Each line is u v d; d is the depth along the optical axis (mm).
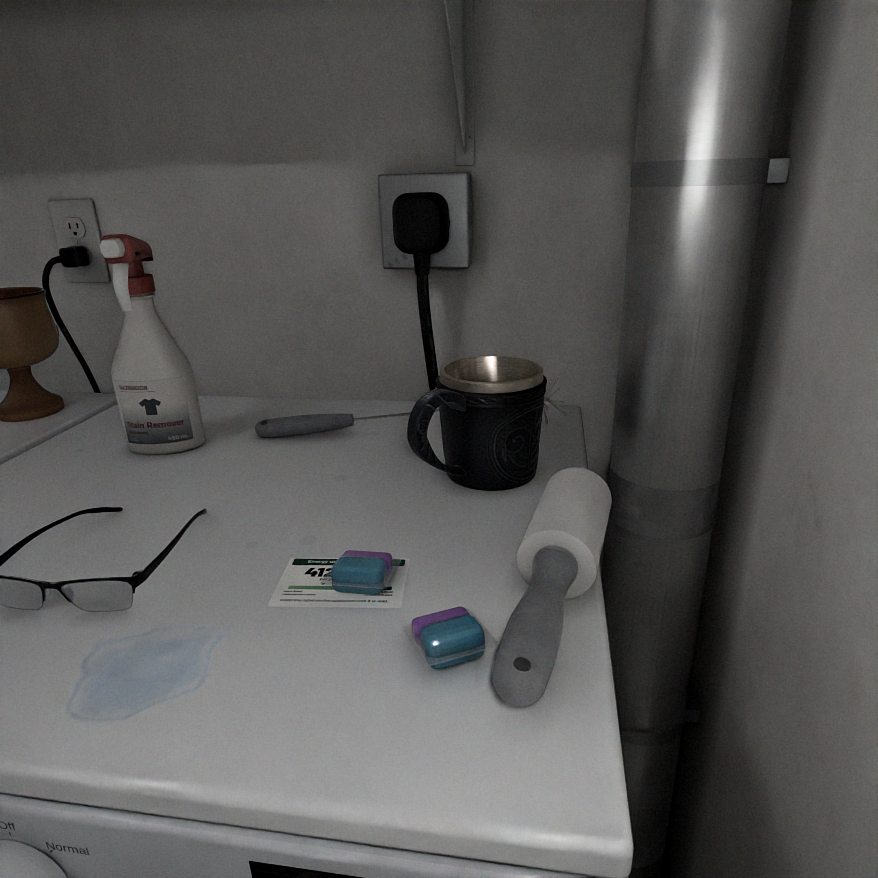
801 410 453
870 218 365
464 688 352
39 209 932
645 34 482
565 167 800
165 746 321
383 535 507
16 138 898
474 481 571
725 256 492
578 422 728
